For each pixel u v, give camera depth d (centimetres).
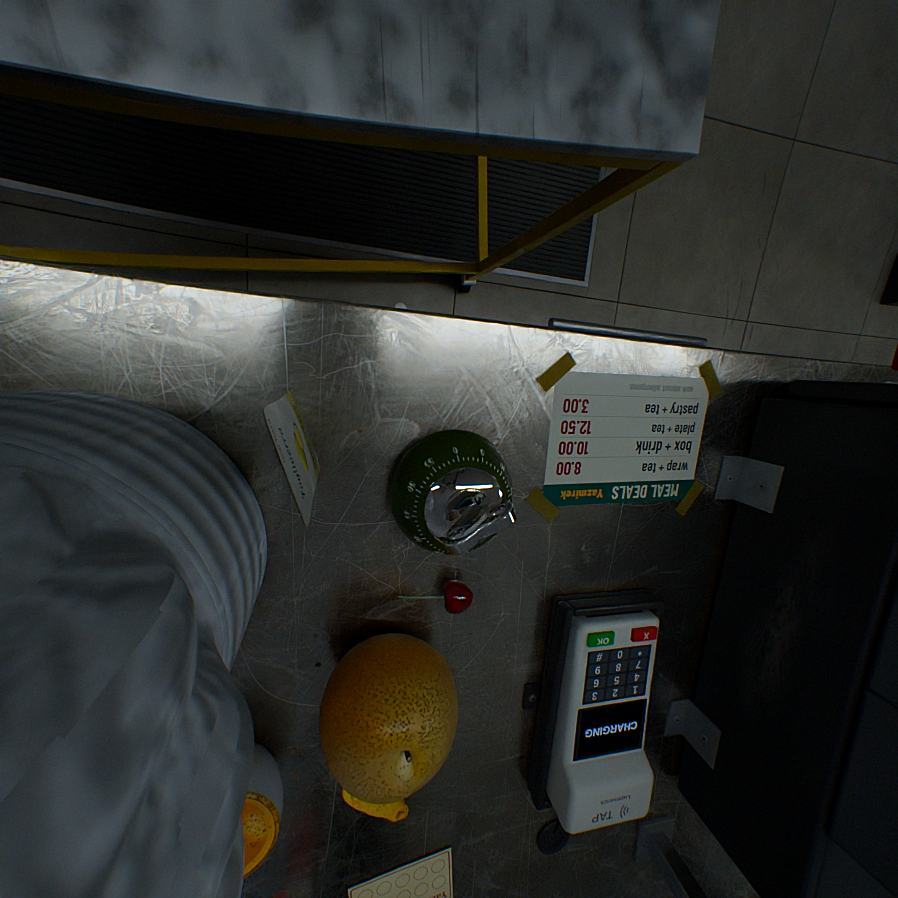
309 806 31.2
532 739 35.9
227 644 17.0
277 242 100.5
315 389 25.0
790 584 31.5
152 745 8.1
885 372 37.6
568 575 33.1
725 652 36.4
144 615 8.9
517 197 113.6
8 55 26.1
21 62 26.3
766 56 124.3
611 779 32.3
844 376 36.5
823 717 29.7
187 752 9.5
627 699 33.0
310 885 32.7
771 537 32.9
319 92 30.3
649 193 123.7
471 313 117.0
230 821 9.4
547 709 33.3
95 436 16.4
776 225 138.0
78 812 6.4
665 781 41.8
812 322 151.0
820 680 29.8
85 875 6.3
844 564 28.5
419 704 22.9
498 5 32.3
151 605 9.2
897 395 27.4
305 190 99.8
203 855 8.6
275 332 23.7
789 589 31.6
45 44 26.4
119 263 77.2
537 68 33.9
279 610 27.3
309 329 24.2
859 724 28.2
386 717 22.1
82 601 8.4
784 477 32.1
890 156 143.6
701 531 36.0
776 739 32.6
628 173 45.2
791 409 31.8
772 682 32.8
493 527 21.6
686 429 33.1
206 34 28.1
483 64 32.8
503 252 80.4
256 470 25.1
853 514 28.0
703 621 38.5
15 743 6.1
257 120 31.2
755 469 34.0
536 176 114.0
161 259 78.7
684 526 35.4
